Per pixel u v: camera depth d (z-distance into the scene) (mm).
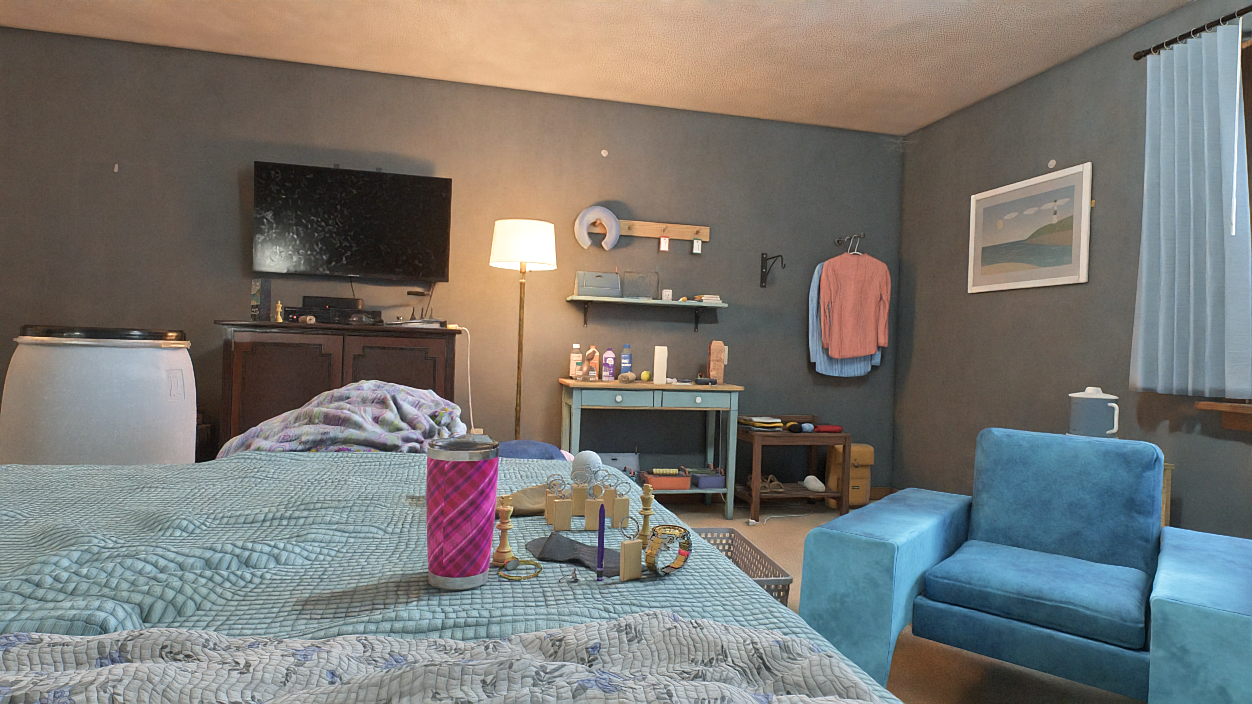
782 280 4366
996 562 1896
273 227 3581
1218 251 2483
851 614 1793
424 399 2039
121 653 579
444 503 826
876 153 4514
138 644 587
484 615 740
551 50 3427
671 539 905
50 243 3433
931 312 4230
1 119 3380
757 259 4324
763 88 3821
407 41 3383
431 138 3856
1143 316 2727
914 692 1949
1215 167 2487
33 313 3419
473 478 830
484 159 3925
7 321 3394
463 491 826
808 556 1887
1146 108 2704
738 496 4058
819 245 4424
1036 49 3223
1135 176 2967
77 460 1965
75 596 715
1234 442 2552
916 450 4323
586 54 3459
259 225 3565
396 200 3710
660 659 606
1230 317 2418
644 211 4149
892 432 4562
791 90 3836
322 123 3723
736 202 4288
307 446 1859
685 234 4192
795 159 4379
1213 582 1513
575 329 4058
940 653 2213
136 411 2051
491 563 940
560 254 4033
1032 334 3474
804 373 4408
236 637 687
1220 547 1801
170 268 3558
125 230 3509
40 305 3426
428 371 3148
